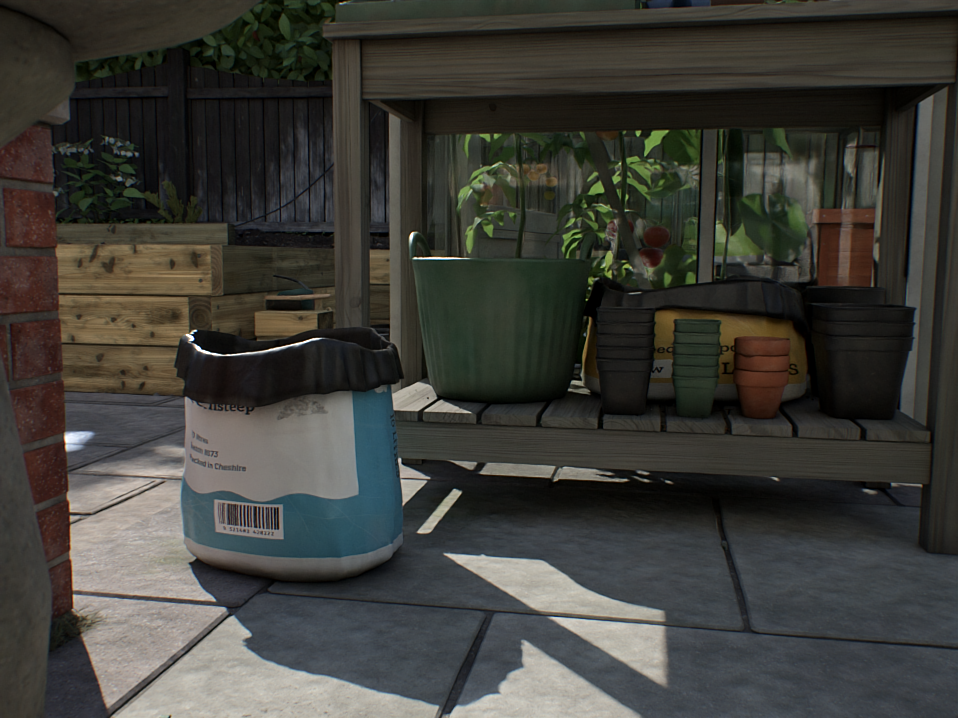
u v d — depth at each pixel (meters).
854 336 1.355
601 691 0.885
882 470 1.315
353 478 1.150
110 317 3.574
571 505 1.553
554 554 1.295
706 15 1.266
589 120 1.725
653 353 1.391
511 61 1.352
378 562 1.202
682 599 1.127
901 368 1.361
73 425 2.794
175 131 6.147
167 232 5.644
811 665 0.945
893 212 1.623
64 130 6.358
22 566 0.400
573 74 1.337
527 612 1.089
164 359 3.547
